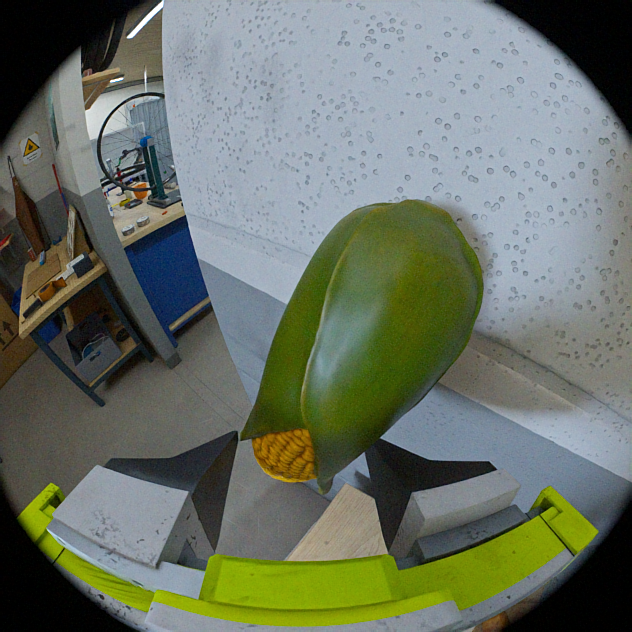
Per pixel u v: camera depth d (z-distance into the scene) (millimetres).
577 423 92
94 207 707
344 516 311
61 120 398
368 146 91
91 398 1134
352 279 58
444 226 60
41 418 1030
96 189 677
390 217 59
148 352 1465
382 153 90
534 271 78
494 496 51
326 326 61
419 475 70
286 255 168
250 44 76
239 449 1176
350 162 100
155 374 1454
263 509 965
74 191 745
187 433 1206
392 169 92
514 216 73
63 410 1132
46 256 1136
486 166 69
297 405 71
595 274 58
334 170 107
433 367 63
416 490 63
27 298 795
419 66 56
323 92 83
